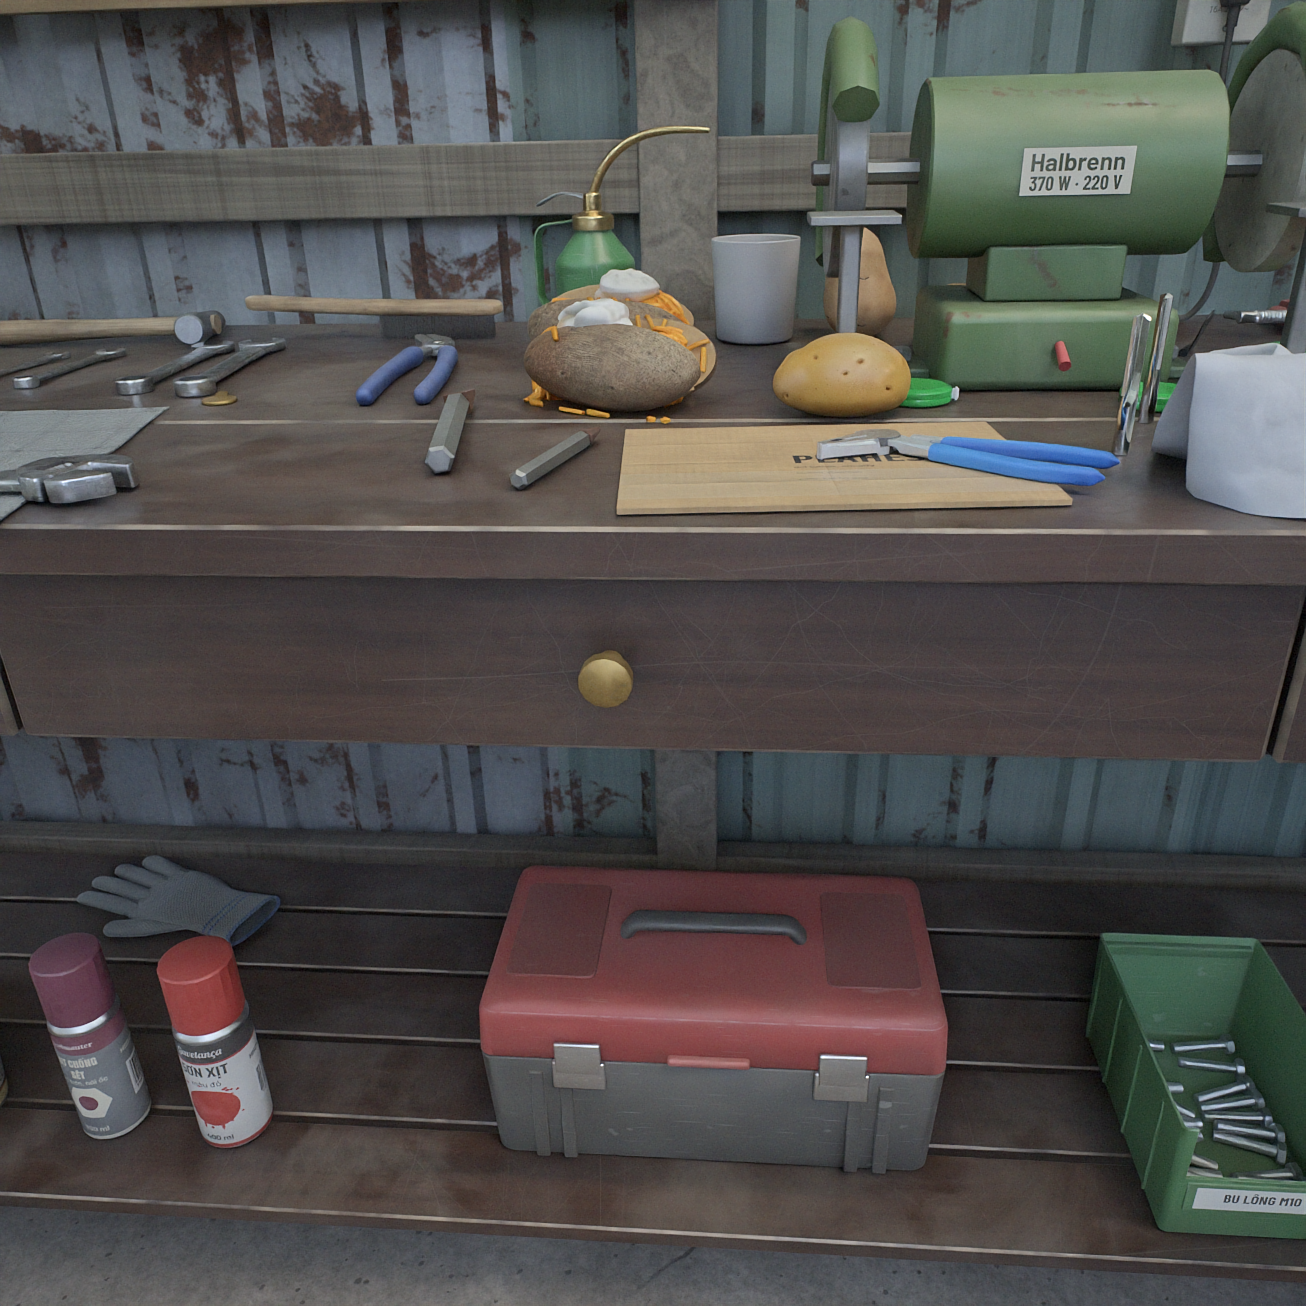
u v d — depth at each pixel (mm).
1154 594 575
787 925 973
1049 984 1177
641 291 908
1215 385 543
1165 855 1450
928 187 765
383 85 1129
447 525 564
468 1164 988
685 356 747
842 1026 897
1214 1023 1095
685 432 708
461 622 615
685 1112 953
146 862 1393
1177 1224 903
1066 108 747
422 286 1221
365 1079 1079
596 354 749
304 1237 1144
